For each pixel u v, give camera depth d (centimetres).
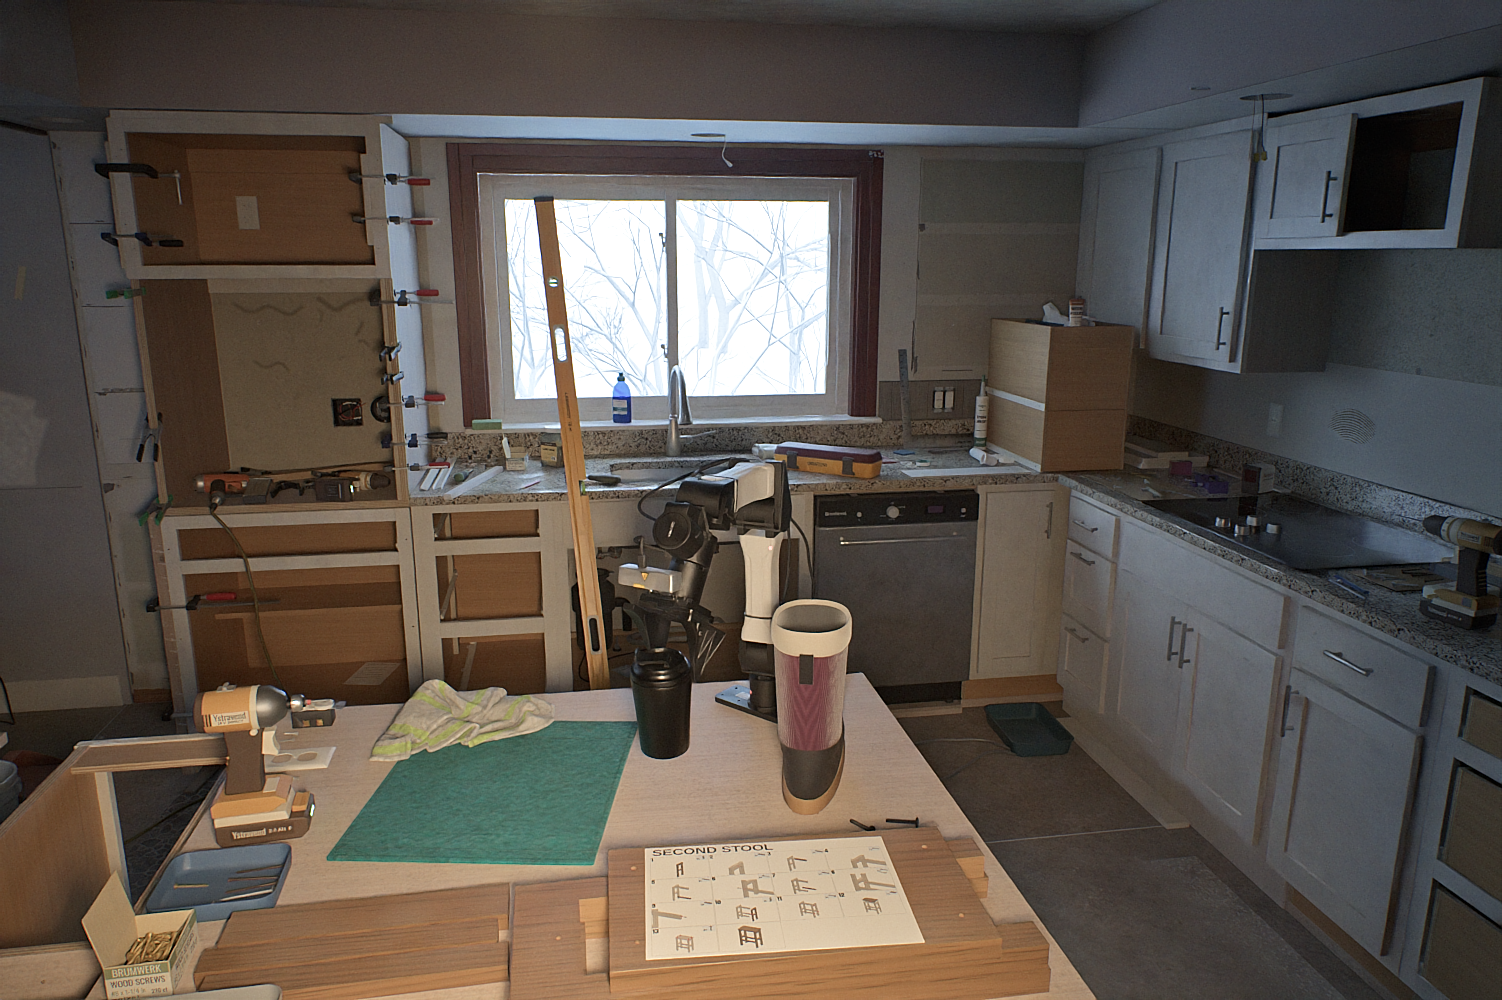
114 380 382.5
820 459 378.3
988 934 113.1
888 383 430.4
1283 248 308.4
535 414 415.9
